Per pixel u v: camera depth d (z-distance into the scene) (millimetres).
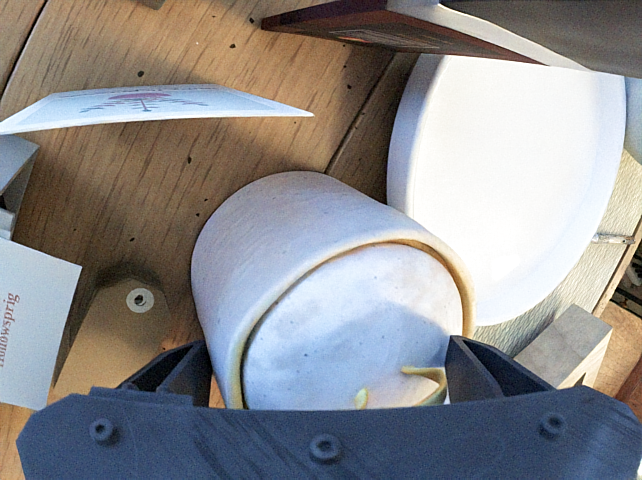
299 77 169
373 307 117
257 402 120
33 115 73
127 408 66
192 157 162
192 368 121
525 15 62
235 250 138
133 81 140
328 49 169
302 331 113
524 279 283
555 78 222
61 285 88
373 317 117
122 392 74
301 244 120
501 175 229
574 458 53
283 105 93
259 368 115
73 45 124
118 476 54
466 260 242
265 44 157
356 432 63
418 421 64
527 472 53
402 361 127
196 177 166
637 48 59
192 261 176
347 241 116
